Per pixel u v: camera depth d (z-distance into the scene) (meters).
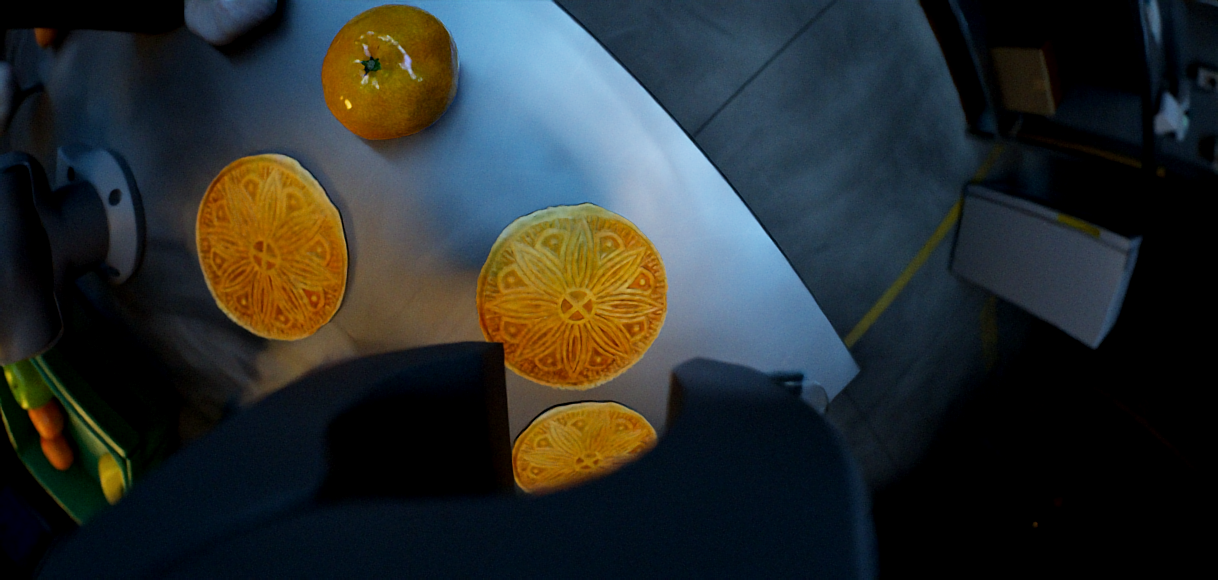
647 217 0.225
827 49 0.983
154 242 0.151
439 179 0.191
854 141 1.137
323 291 0.197
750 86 1.002
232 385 0.208
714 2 0.877
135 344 0.169
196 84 0.125
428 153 0.184
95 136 0.100
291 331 0.201
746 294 0.262
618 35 0.882
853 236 1.301
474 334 0.234
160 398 0.175
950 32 0.999
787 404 0.056
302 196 0.172
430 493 0.066
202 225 0.158
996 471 3.613
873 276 1.408
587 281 0.231
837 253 1.317
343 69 0.118
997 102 0.958
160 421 0.169
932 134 1.184
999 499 3.582
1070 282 0.856
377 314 0.214
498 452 0.097
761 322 0.276
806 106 1.056
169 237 0.154
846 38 0.973
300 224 0.178
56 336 0.080
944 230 1.405
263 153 0.158
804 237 1.256
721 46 0.938
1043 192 1.514
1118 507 1.561
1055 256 0.915
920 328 1.639
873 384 1.720
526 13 0.164
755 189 1.145
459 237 0.207
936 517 3.478
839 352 0.311
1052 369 2.081
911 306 1.549
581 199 0.213
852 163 1.172
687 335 0.266
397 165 0.183
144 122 0.118
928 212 1.339
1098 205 1.857
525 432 0.271
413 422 0.062
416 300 0.216
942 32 0.996
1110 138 0.762
